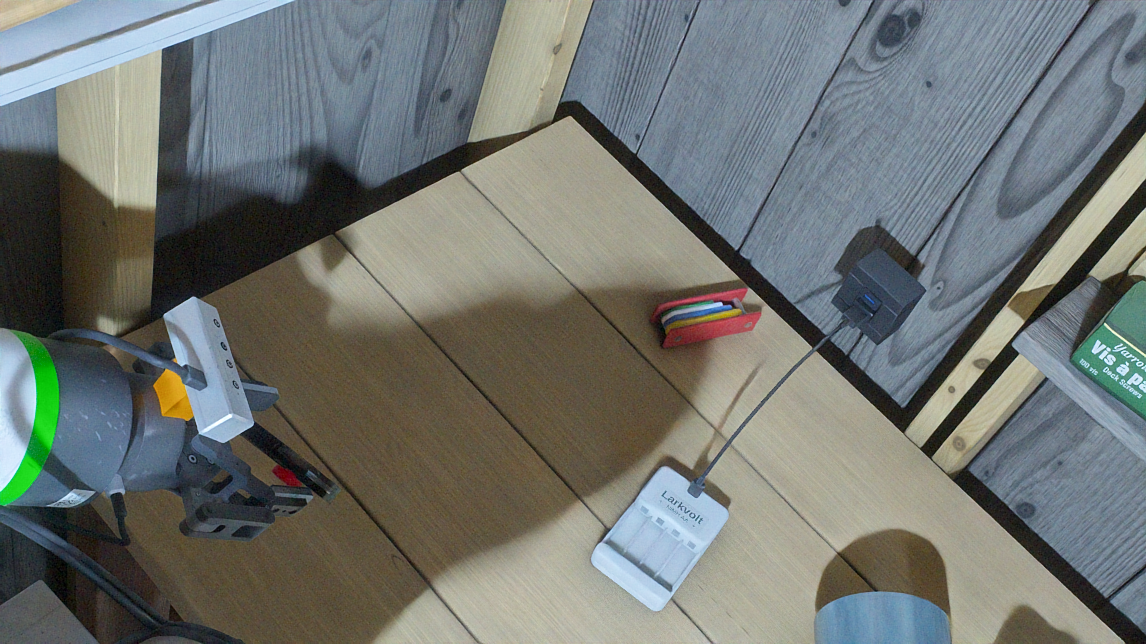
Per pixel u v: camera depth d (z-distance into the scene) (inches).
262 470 48.05
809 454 54.41
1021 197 51.73
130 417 34.72
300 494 39.72
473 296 54.76
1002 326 50.78
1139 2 45.64
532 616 47.41
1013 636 51.92
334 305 52.82
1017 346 45.05
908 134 54.01
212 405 34.94
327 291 53.12
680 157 63.34
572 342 54.67
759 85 58.19
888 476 54.77
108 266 48.42
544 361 53.78
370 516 48.26
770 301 63.29
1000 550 54.06
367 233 55.25
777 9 55.84
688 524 49.82
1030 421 55.96
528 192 58.74
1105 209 45.91
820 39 54.99
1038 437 56.04
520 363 53.44
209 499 37.42
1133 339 42.73
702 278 58.39
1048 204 51.08
